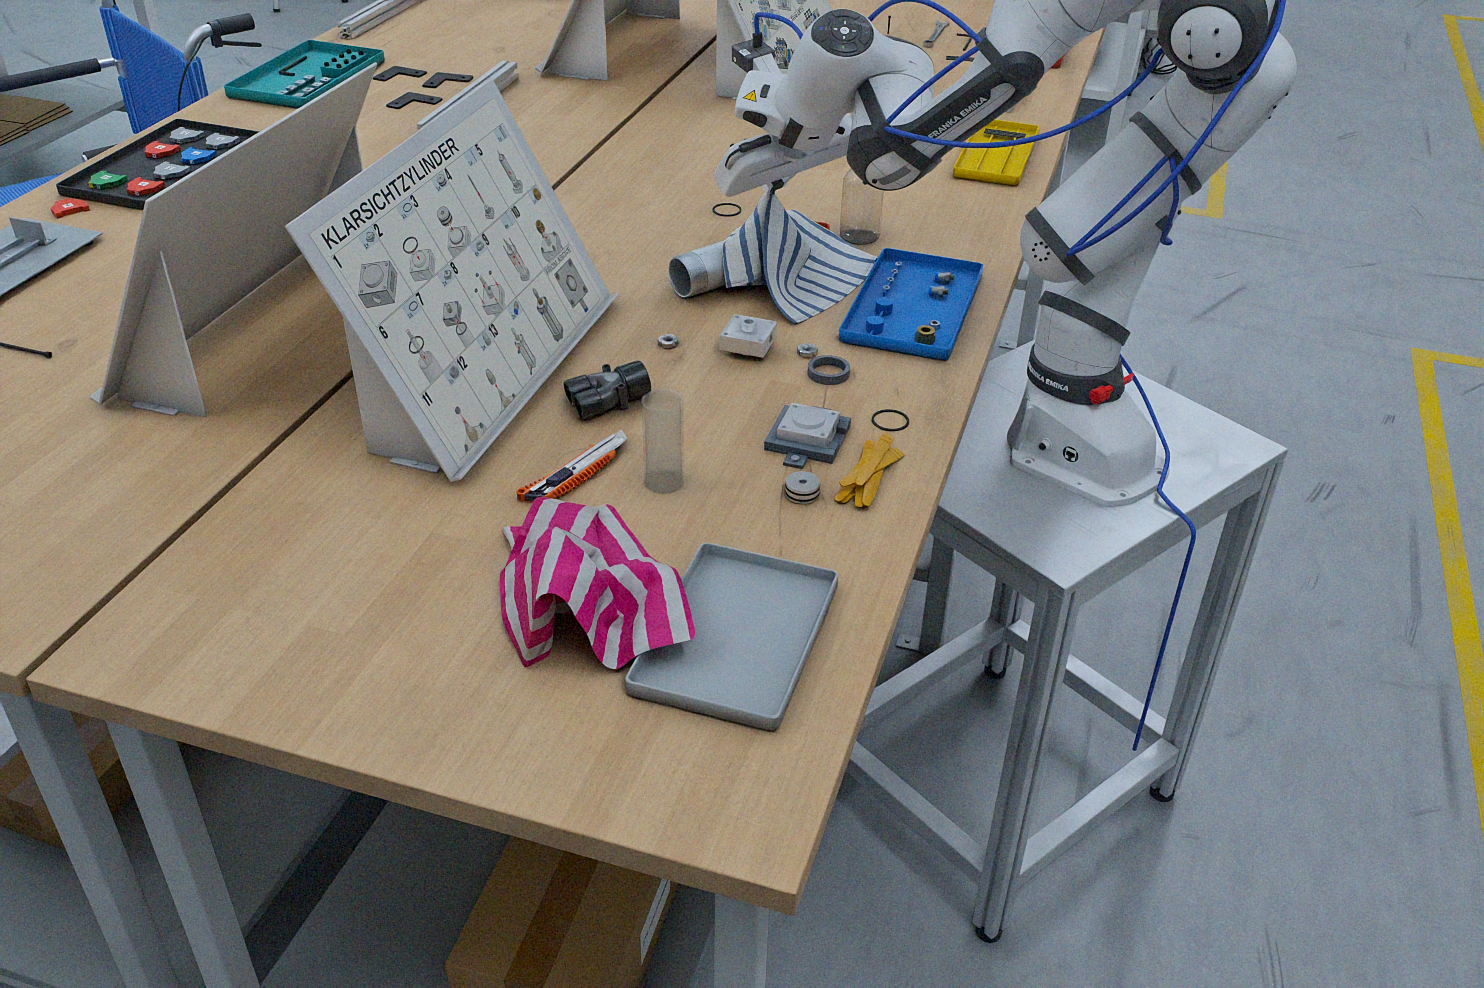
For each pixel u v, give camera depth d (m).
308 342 1.750
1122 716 2.259
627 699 1.244
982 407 1.920
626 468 1.539
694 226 2.053
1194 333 3.558
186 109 2.389
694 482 1.520
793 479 1.497
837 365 1.727
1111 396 1.735
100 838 1.478
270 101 2.412
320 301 1.839
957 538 1.728
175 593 1.350
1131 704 2.258
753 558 1.391
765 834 1.121
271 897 1.832
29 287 1.852
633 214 2.082
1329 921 2.084
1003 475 1.786
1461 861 2.183
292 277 1.893
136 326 1.563
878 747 2.353
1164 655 2.558
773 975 1.986
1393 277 3.841
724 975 1.225
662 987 1.721
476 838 1.904
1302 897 2.119
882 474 1.540
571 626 1.322
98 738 1.935
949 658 2.338
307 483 1.503
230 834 1.902
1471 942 2.060
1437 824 2.243
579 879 1.683
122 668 1.263
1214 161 1.490
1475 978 2.010
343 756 1.181
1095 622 2.629
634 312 1.833
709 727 1.217
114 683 1.247
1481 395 3.336
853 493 1.504
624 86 2.531
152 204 1.412
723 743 1.202
